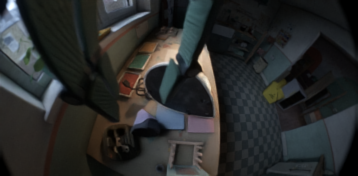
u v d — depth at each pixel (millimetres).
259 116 1176
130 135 259
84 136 216
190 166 215
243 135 1003
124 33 433
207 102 251
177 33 830
